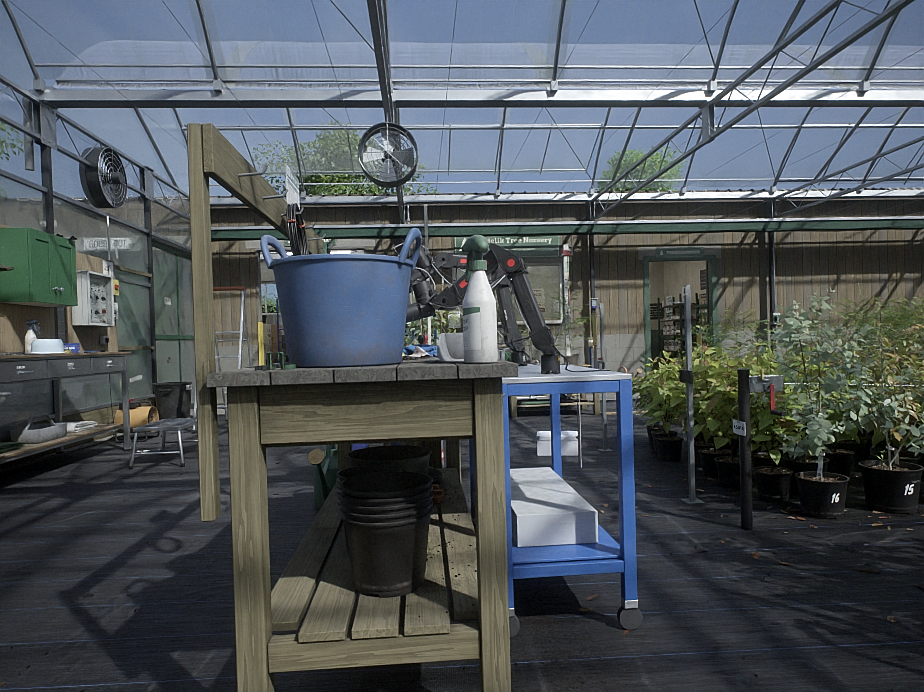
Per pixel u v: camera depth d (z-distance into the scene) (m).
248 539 1.241
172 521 3.091
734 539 2.578
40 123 5.323
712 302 10.105
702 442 4.055
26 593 2.221
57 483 4.074
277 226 1.799
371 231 9.140
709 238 10.094
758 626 1.809
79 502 3.531
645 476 3.776
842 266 10.271
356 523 1.405
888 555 2.346
